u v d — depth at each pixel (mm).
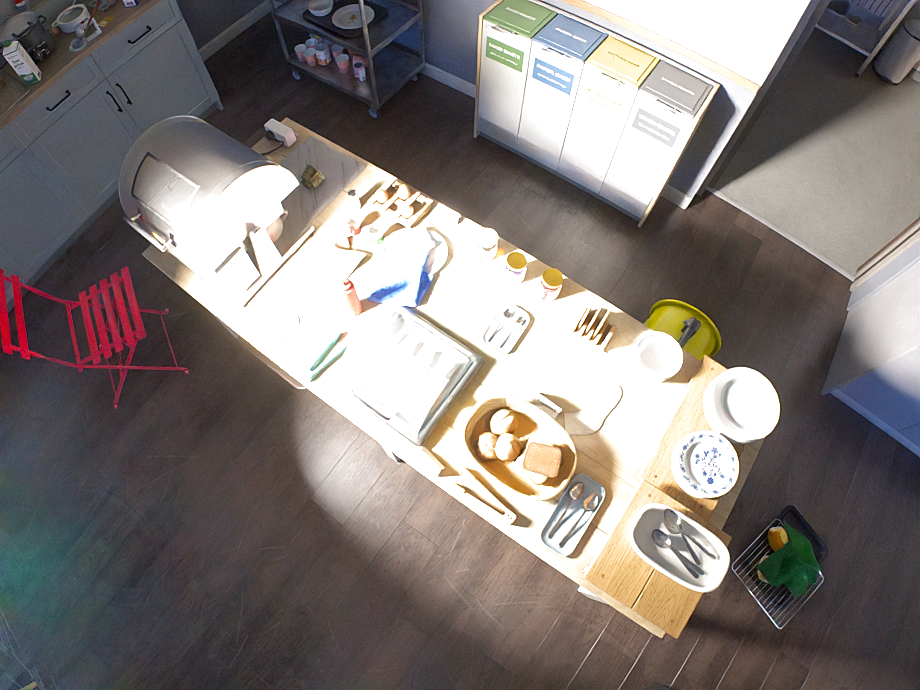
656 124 2107
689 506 1348
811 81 3215
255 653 1933
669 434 1429
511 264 1608
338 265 1705
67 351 2471
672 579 1235
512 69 2361
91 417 2332
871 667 1806
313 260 1725
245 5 3318
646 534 1279
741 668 1859
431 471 1459
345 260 1702
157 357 2451
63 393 2380
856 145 2976
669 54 2092
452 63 2970
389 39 2589
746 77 1940
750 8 1700
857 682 1787
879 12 2770
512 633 1962
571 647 1933
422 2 2703
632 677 1874
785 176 2852
